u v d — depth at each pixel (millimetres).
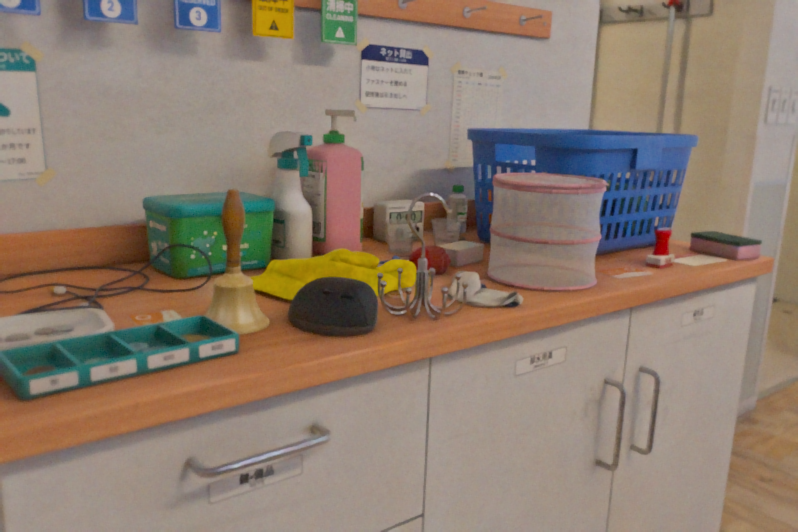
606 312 1037
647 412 1207
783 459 2369
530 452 1024
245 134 1235
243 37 1198
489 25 1514
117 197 1122
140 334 749
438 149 1514
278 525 768
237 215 798
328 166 1194
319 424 765
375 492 848
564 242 1019
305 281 1008
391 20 1376
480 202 1417
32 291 948
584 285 1053
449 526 945
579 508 1134
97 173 1097
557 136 1184
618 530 1225
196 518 704
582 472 1119
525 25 1580
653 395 1148
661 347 1193
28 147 1030
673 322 1202
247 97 1224
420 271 893
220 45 1177
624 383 1144
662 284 1117
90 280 1015
